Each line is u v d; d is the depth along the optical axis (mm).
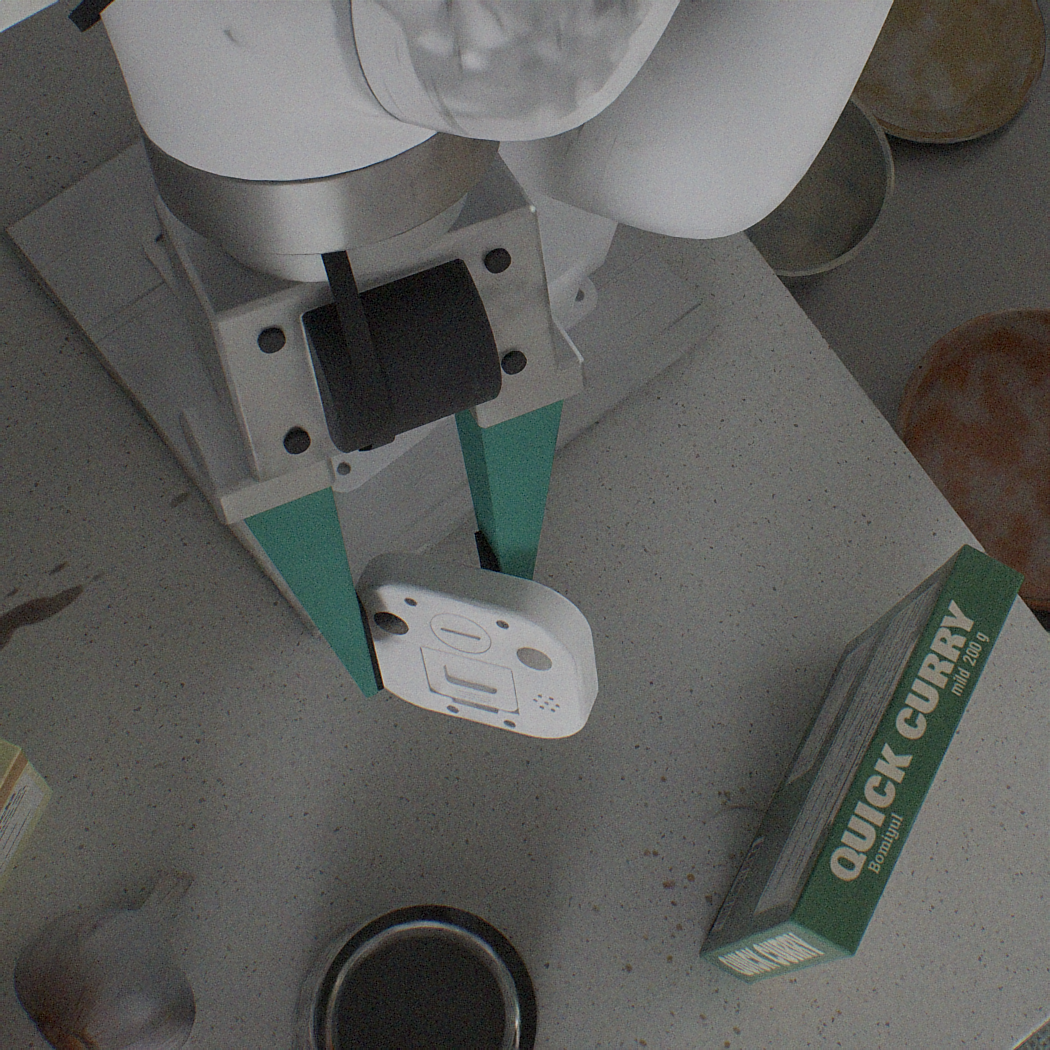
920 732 681
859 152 1111
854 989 813
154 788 802
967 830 839
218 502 520
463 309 491
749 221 636
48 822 792
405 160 458
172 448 836
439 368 491
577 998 798
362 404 486
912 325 1124
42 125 883
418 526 838
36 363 849
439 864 807
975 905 830
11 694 806
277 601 831
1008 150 1167
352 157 451
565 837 817
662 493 867
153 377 843
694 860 820
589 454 869
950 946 823
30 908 782
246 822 802
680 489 869
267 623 828
